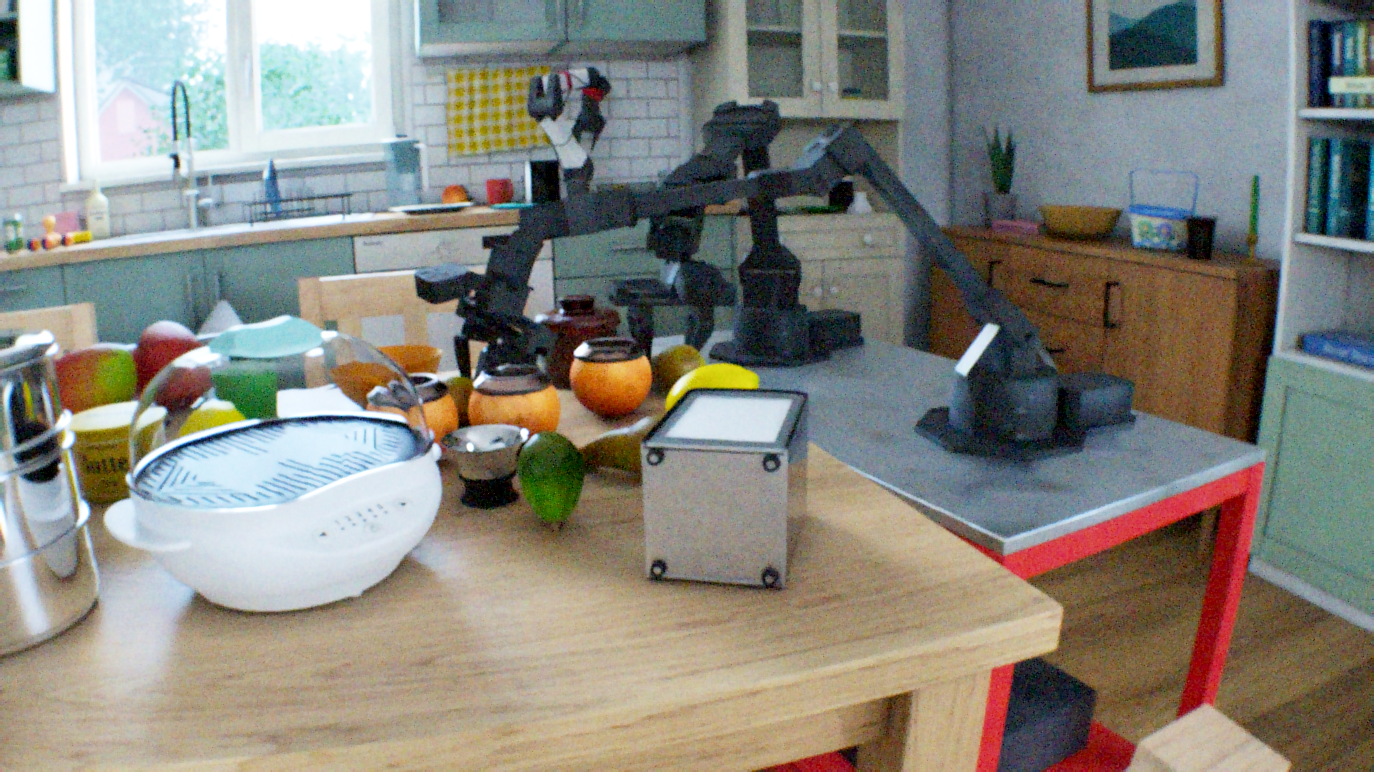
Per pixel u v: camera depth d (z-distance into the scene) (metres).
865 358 1.476
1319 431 1.773
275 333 0.568
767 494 0.562
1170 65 2.441
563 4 2.784
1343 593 1.706
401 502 0.575
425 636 0.524
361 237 2.530
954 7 3.502
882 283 3.283
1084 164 2.910
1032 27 3.054
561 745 0.445
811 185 0.907
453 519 0.709
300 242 2.484
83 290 2.318
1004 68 3.257
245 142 2.987
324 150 3.100
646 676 0.480
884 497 0.731
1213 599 0.993
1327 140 1.737
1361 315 1.893
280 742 0.412
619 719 0.451
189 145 2.737
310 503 0.522
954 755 0.572
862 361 1.454
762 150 1.342
